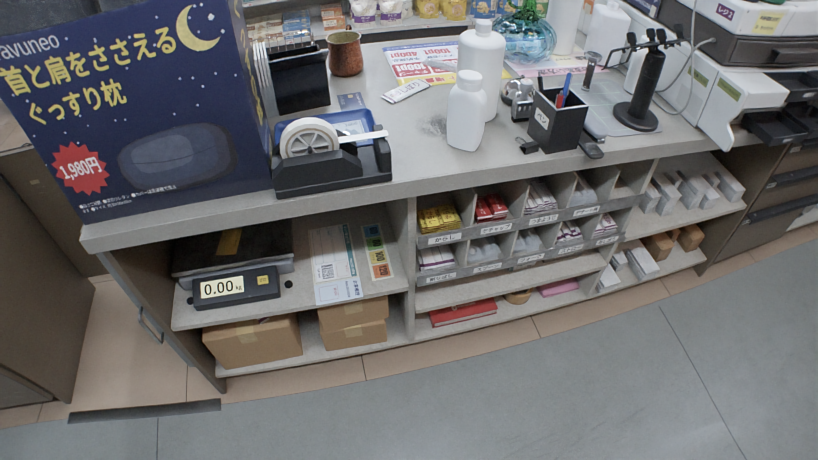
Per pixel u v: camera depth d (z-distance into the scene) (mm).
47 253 1214
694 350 1315
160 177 647
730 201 1246
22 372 984
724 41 744
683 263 1470
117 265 754
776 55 774
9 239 1031
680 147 851
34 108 492
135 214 684
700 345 1326
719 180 1284
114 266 754
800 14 702
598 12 983
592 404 1215
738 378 1217
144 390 1229
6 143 2315
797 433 1066
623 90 979
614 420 1171
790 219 1459
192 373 1288
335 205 738
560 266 1229
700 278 1536
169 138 603
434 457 1125
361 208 1229
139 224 669
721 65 781
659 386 1235
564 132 764
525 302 1372
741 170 1243
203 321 964
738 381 1209
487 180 783
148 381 1253
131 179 632
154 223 671
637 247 1468
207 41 516
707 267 1496
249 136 641
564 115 733
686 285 1516
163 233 684
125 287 816
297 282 1050
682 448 1077
